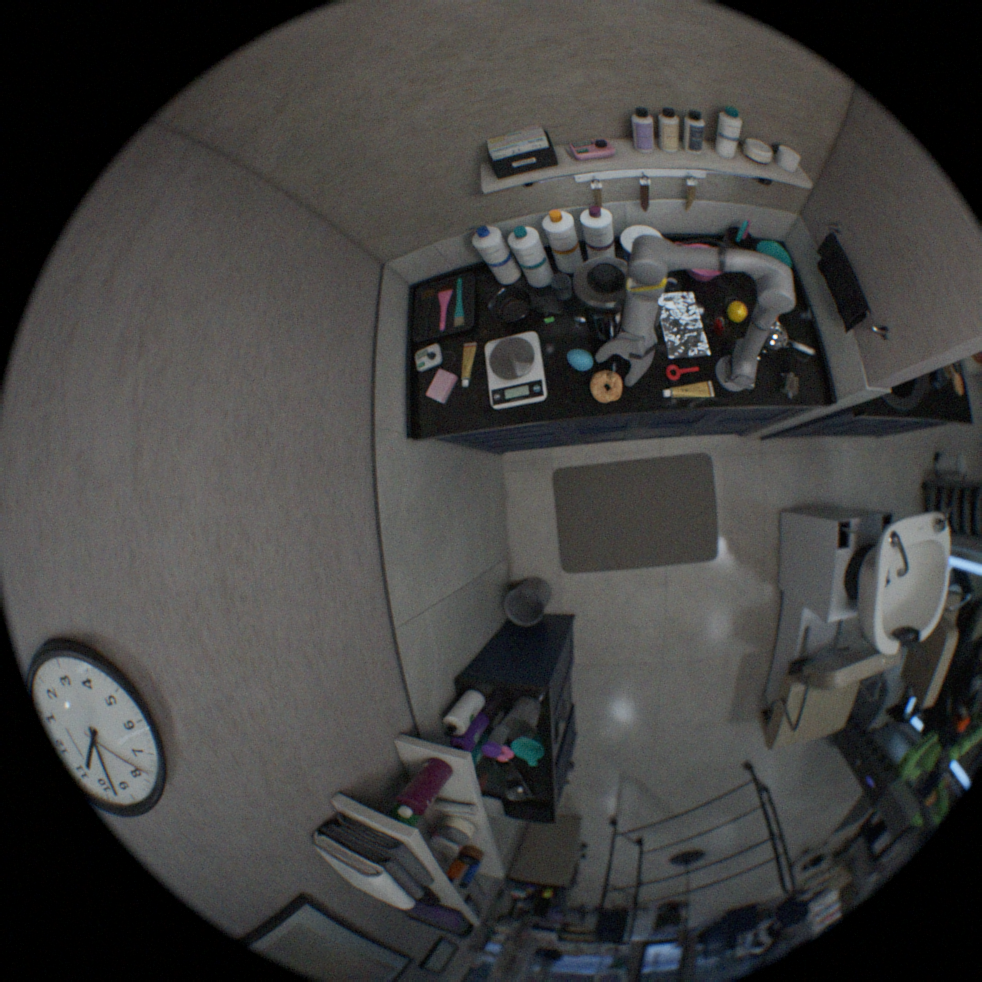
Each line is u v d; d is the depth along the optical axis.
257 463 0.519
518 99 0.319
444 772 0.694
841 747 0.931
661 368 0.837
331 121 0.269
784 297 0.341
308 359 0.640
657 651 1.705
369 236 0.723
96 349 0.138
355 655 0.727
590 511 1.787
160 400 0.296
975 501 0.528
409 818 0.574
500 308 0.937
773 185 0.431
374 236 0.729
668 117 0.296
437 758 0.733
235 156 0.221
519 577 1.918
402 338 1.008
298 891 0.200
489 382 0.947
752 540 1.544
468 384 0.995
